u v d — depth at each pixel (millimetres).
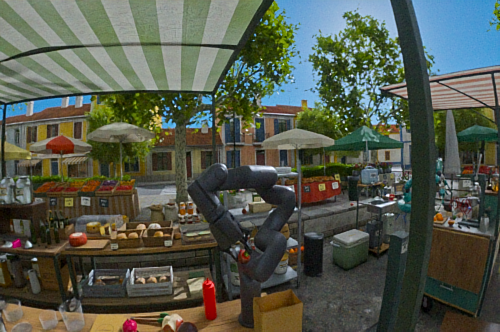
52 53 1024
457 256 1171
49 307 1446
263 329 594
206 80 2197
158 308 1992
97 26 888
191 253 3128
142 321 735
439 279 1305
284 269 2536
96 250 1524
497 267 1529
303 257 2837
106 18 850
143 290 1794
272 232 807
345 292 2214
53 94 1785
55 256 1364
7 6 429
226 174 702
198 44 1350
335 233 4223
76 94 1960
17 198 1394
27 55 860
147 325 721
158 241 1775
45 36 805
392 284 1333
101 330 587
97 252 1513
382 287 2141
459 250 1160
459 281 1111
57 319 571
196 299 1898
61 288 1358
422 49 299
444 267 1276
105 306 1540
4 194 1308
